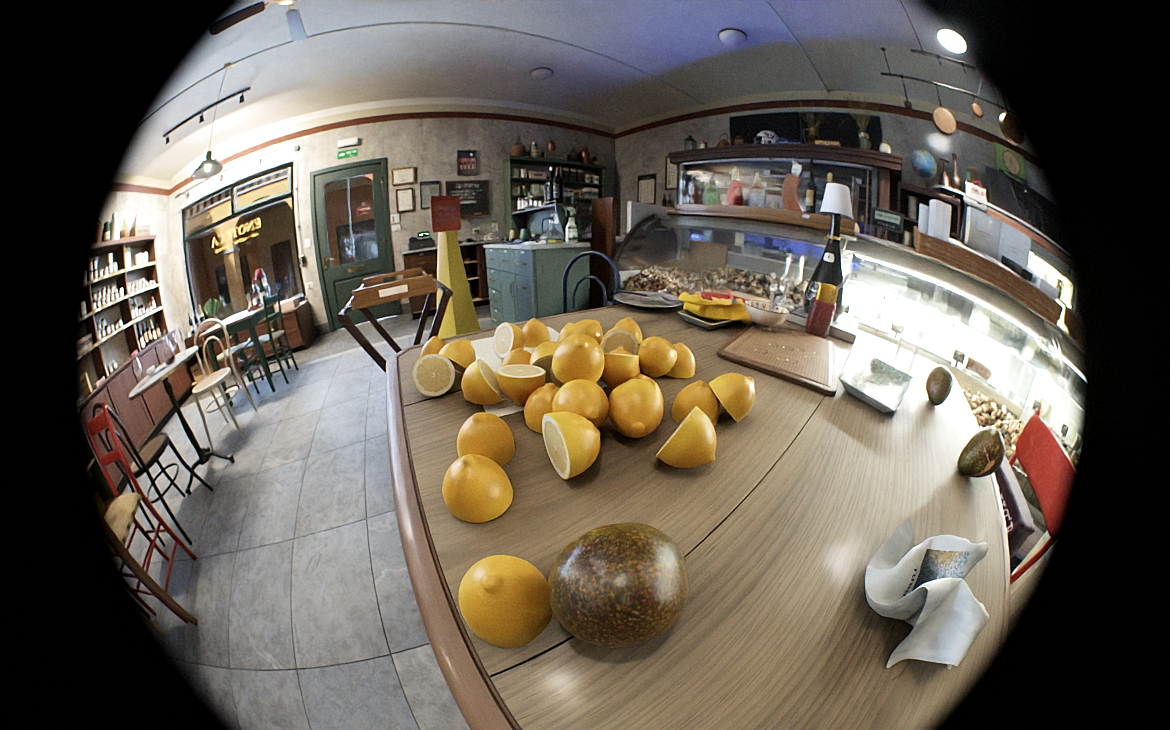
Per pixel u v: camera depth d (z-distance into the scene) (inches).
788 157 79.25
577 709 3.63
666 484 10.08
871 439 10.86
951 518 4.86
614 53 82.99
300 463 44.39
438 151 126.51
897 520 6.30
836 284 26.04
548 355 15.16
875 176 54.34
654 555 4.65
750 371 18.37
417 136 115.70
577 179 172.61
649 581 4.18
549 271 76.07
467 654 4.67
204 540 17.86
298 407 63.29
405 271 47.00
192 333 59.88
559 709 3.62
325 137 85.33
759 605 5.50
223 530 22.55
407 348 22.29
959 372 22.89
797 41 39.67
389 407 14.48
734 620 5.29
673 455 9.87
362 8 24.90
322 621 19.35
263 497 33.51
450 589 6.27
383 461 49.25
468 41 65.08
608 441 12.39
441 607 5.73
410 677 17.29
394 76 75.27
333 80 56.84
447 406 14.67
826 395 15.18
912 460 8.73
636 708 3.59
